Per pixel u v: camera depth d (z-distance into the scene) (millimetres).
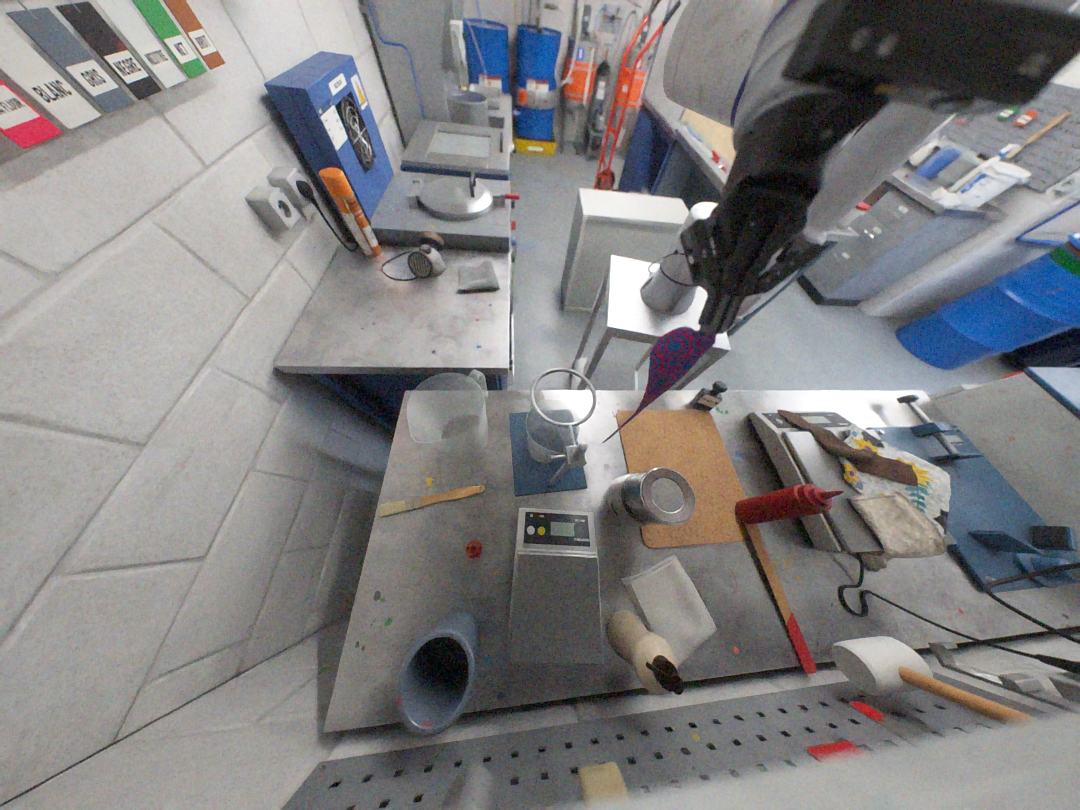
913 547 503
